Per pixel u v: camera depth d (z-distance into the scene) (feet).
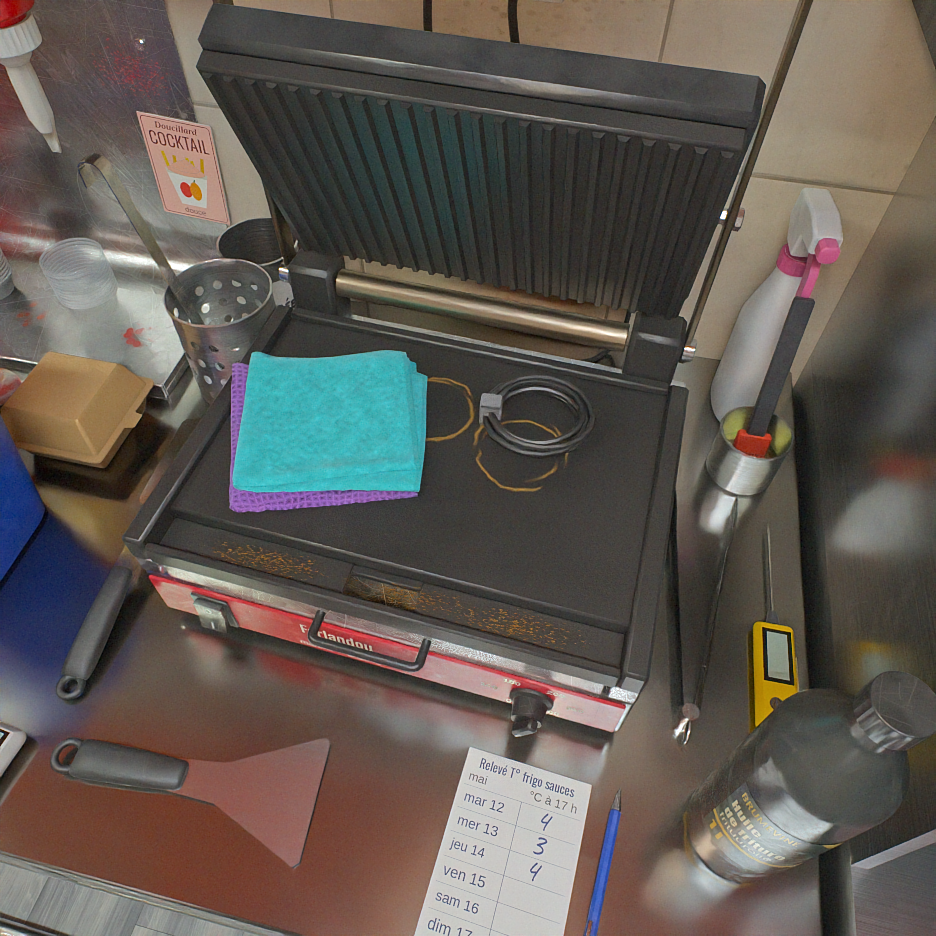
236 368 2.272
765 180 2.412
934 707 1.204
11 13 2.007
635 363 2.287
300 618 2.014
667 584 2.380
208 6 2.382
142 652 2.224
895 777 1.308
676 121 1.494
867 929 1.721
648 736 2.084
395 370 2.273
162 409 2.820
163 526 2.026
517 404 2.283
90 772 1.961
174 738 2.070
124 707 2.122
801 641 2.264
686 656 2.231
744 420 2.618
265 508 2.016
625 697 1.840
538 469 2.129
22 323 3.050
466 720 2.108
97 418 2.521
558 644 1.851
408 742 2.069
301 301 2.486
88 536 2.471
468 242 2.081
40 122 2.289
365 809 1.961
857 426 2.281
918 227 2.109
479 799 1.967
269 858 1.889
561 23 2.186
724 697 2.155
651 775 2.020
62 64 2.640
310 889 1.847
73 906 4.315
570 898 1.840
